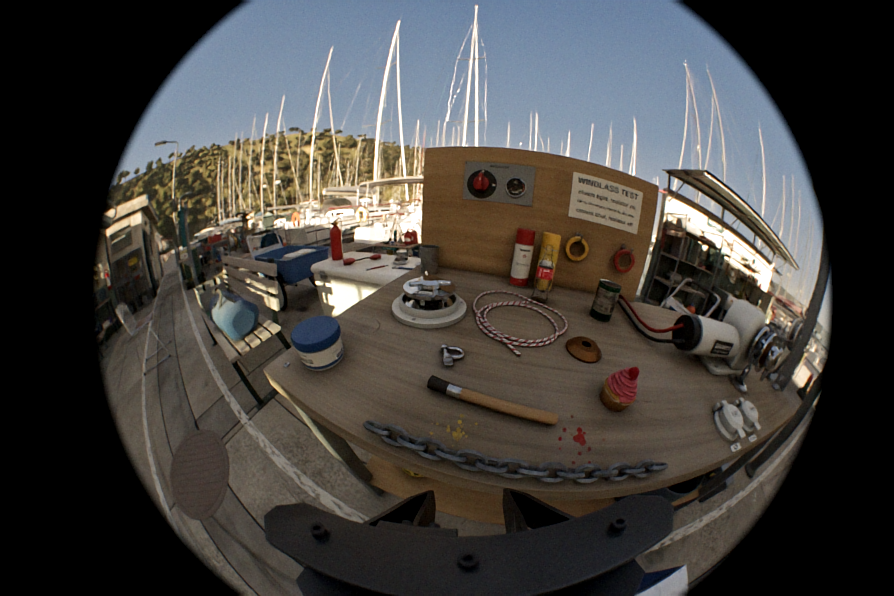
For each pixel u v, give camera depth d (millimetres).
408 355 360
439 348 386
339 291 1543
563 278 751
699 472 98
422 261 758
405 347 379
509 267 795
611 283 512
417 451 192
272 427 728
